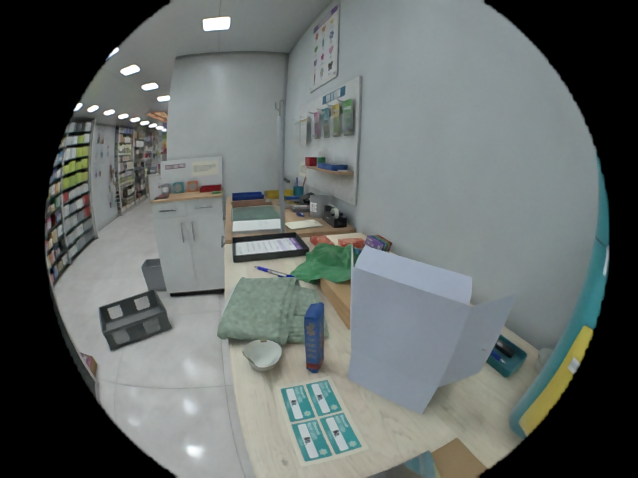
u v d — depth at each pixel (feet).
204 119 6.447
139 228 12.759
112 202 14.341
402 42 2.107
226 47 5.564
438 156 2.031
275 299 1.558
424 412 0.912
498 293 1.554
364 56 2.846
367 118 3.037
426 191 2.240
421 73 1.995
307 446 0.761
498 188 1.503
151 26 2.609
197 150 6.675
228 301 1.532
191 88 5.942
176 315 5.813
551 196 1.093
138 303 5.966
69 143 5.810
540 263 1.211
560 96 0.764
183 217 5.972
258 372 1.153
